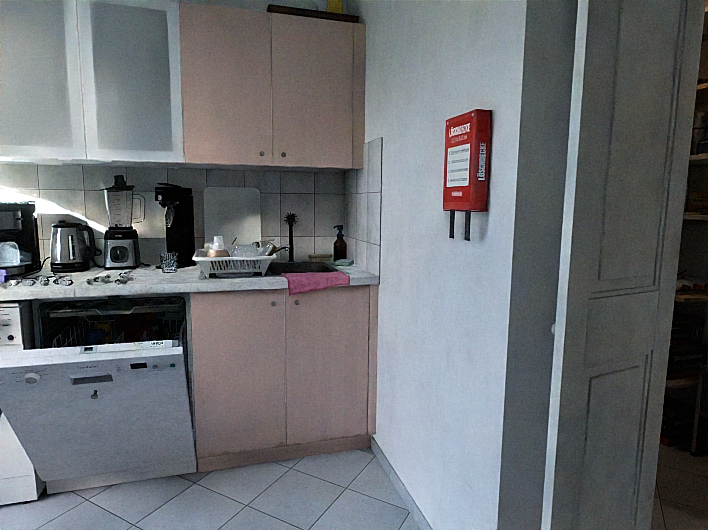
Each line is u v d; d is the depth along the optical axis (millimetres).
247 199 2501
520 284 1160
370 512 1813
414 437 1773
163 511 1807
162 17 1961
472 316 1334
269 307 2003
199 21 2003
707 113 2268
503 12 1150
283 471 2084
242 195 2489
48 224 2251
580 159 982
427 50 1573
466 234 1273
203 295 1916
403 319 1850
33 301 1801
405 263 1814
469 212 1254
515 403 1204
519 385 1200
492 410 1246
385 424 2096
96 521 1747
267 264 2086
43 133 1892
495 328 1222
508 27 1132
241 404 2023
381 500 1889
